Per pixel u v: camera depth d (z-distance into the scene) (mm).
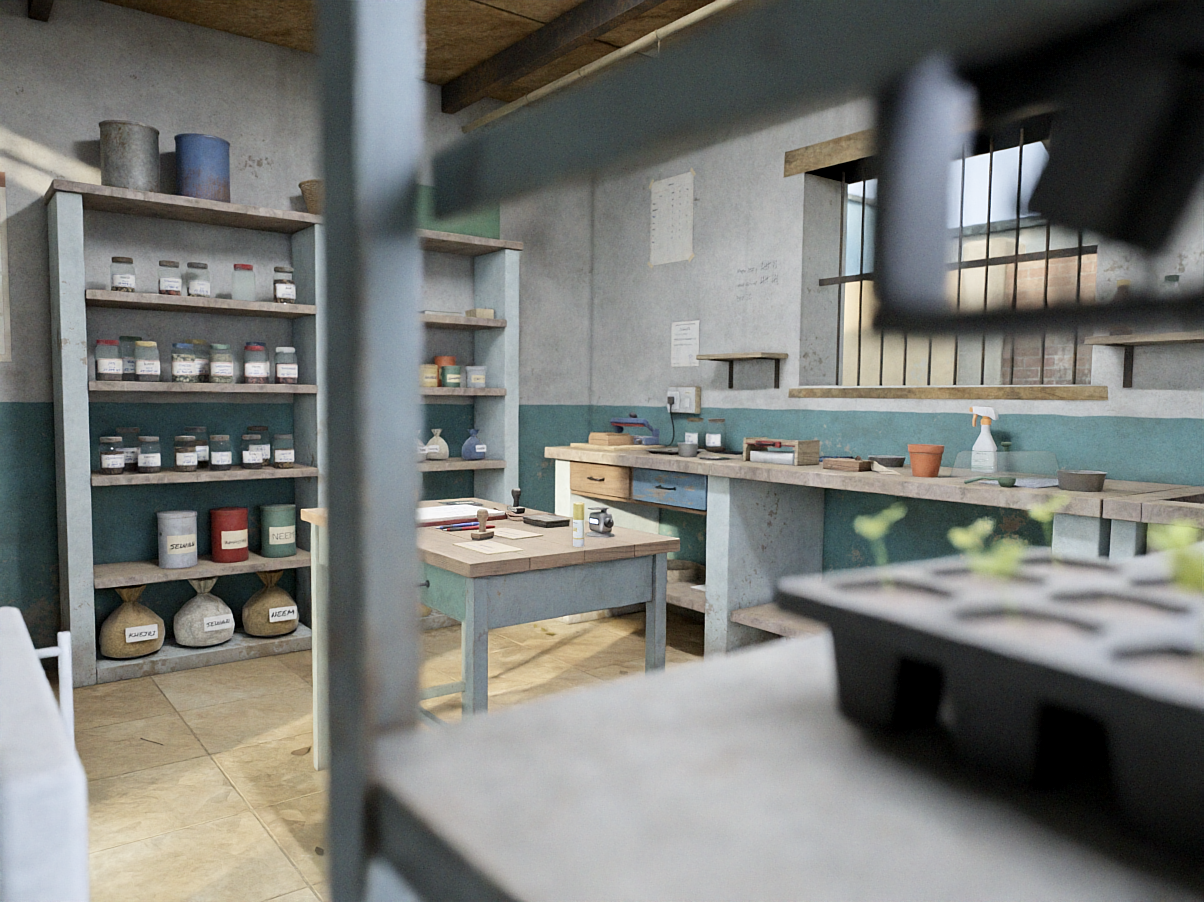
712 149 4132
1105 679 228
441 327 4294
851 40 164
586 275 4892
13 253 3289
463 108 4244
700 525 4282
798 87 174
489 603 1801
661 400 4480
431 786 267
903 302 172
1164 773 227
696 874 219
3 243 3266
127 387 3252
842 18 166
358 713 273
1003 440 3055
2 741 610
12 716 656
